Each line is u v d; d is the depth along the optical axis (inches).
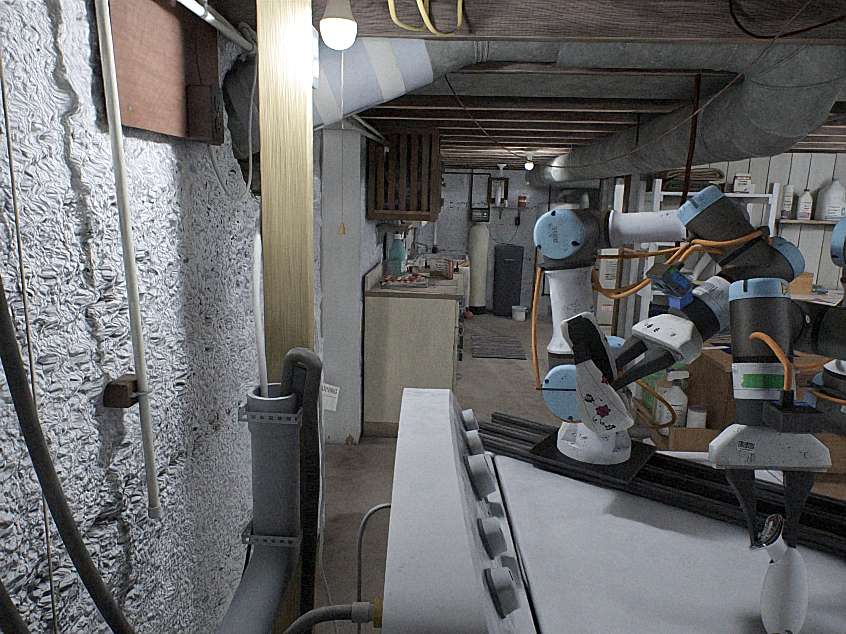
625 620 27.37
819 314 28.41
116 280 38.76
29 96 30.82
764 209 175.20
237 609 43.56
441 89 85.98
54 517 25.77
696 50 60.21
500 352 229.85
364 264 144.00
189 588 51.99
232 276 58.94
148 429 39.60
